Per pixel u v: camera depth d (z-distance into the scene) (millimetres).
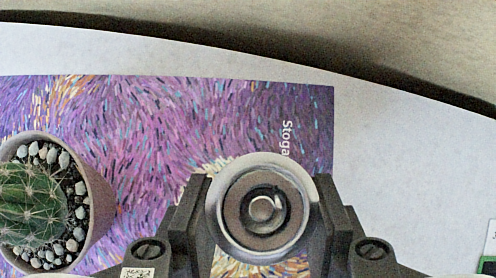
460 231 149
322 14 151
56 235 105
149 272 73
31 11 199
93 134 157
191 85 161
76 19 207
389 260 74
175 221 91
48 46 166
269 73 163
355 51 179
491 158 156
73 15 201
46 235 98
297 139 157
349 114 160
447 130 159
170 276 76
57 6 188
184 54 165
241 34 192
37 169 108
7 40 168
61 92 161
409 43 153
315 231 106
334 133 158
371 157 156
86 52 165
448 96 200
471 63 149
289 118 159
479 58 141
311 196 103
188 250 89
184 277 85
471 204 152
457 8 112
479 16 110
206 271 106
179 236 88
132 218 151
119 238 149
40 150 111
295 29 172
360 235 95
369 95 162
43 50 166
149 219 151
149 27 205
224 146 157
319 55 196
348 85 162
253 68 164
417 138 158
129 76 162
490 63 141
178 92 161
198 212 99
